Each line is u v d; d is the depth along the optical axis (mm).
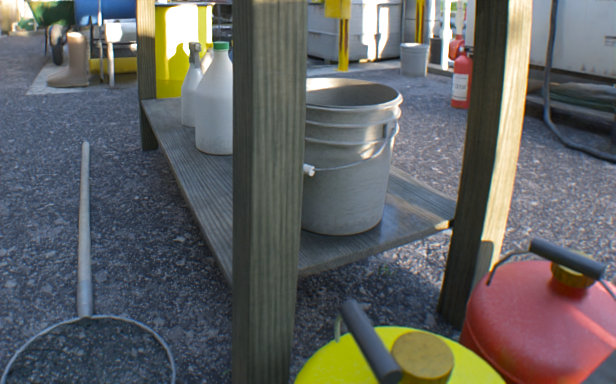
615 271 700
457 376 336
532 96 1874
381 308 732
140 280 843
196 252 957
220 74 1046
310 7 3962
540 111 1980
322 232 666
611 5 1414
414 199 770
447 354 317
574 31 1587
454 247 674
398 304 737
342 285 815
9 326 667
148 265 900
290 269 488
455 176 1311
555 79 2432
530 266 503
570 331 362
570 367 326
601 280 340
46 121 1994
